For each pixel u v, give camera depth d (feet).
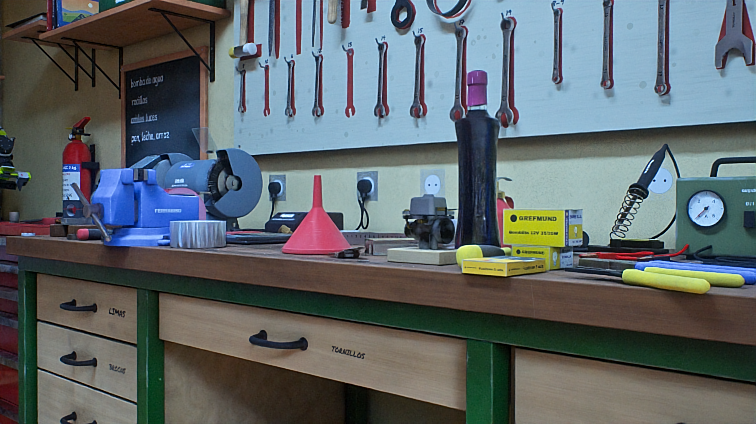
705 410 2.461
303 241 3.957
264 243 5.034
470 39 5.499
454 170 5.776
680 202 3.678
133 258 4.630
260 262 3.774
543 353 2.872
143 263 4.549
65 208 7.715
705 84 4.361
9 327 7.693
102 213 4.638
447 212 3.423
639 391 2.614
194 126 8.140
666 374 2.548
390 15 6.035
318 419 6.010
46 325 5.897
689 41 4.421
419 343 3.293
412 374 3.322
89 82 9.843
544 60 5.082
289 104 6.819
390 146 6.226
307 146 6.727
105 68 9.545
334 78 6.483
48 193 10.717
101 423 5.291
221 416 5.303
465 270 2.888
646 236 4.746
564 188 5.136
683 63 4.446
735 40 4.207
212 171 6.123
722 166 4.428
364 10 6.232
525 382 2.927
